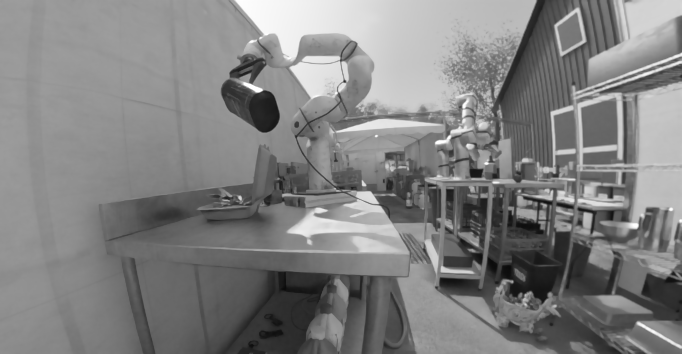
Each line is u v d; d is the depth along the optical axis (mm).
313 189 977
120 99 764
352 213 677
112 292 740
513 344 881
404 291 1842
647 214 368
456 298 1529
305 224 590
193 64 1108
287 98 2627
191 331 1099
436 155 5789
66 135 603
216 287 1288
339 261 360
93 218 691
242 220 746
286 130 2518
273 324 1377
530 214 3461
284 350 1130
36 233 540
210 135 1252
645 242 380
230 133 1442
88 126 660
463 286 1665
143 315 679
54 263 580
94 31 630
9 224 480
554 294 994
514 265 1234
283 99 2482
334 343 902
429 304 1560
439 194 3472
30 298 517
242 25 1625
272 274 2065
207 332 1211
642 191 535
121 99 768
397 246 340
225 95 746
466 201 3093
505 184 1373
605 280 929
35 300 528
